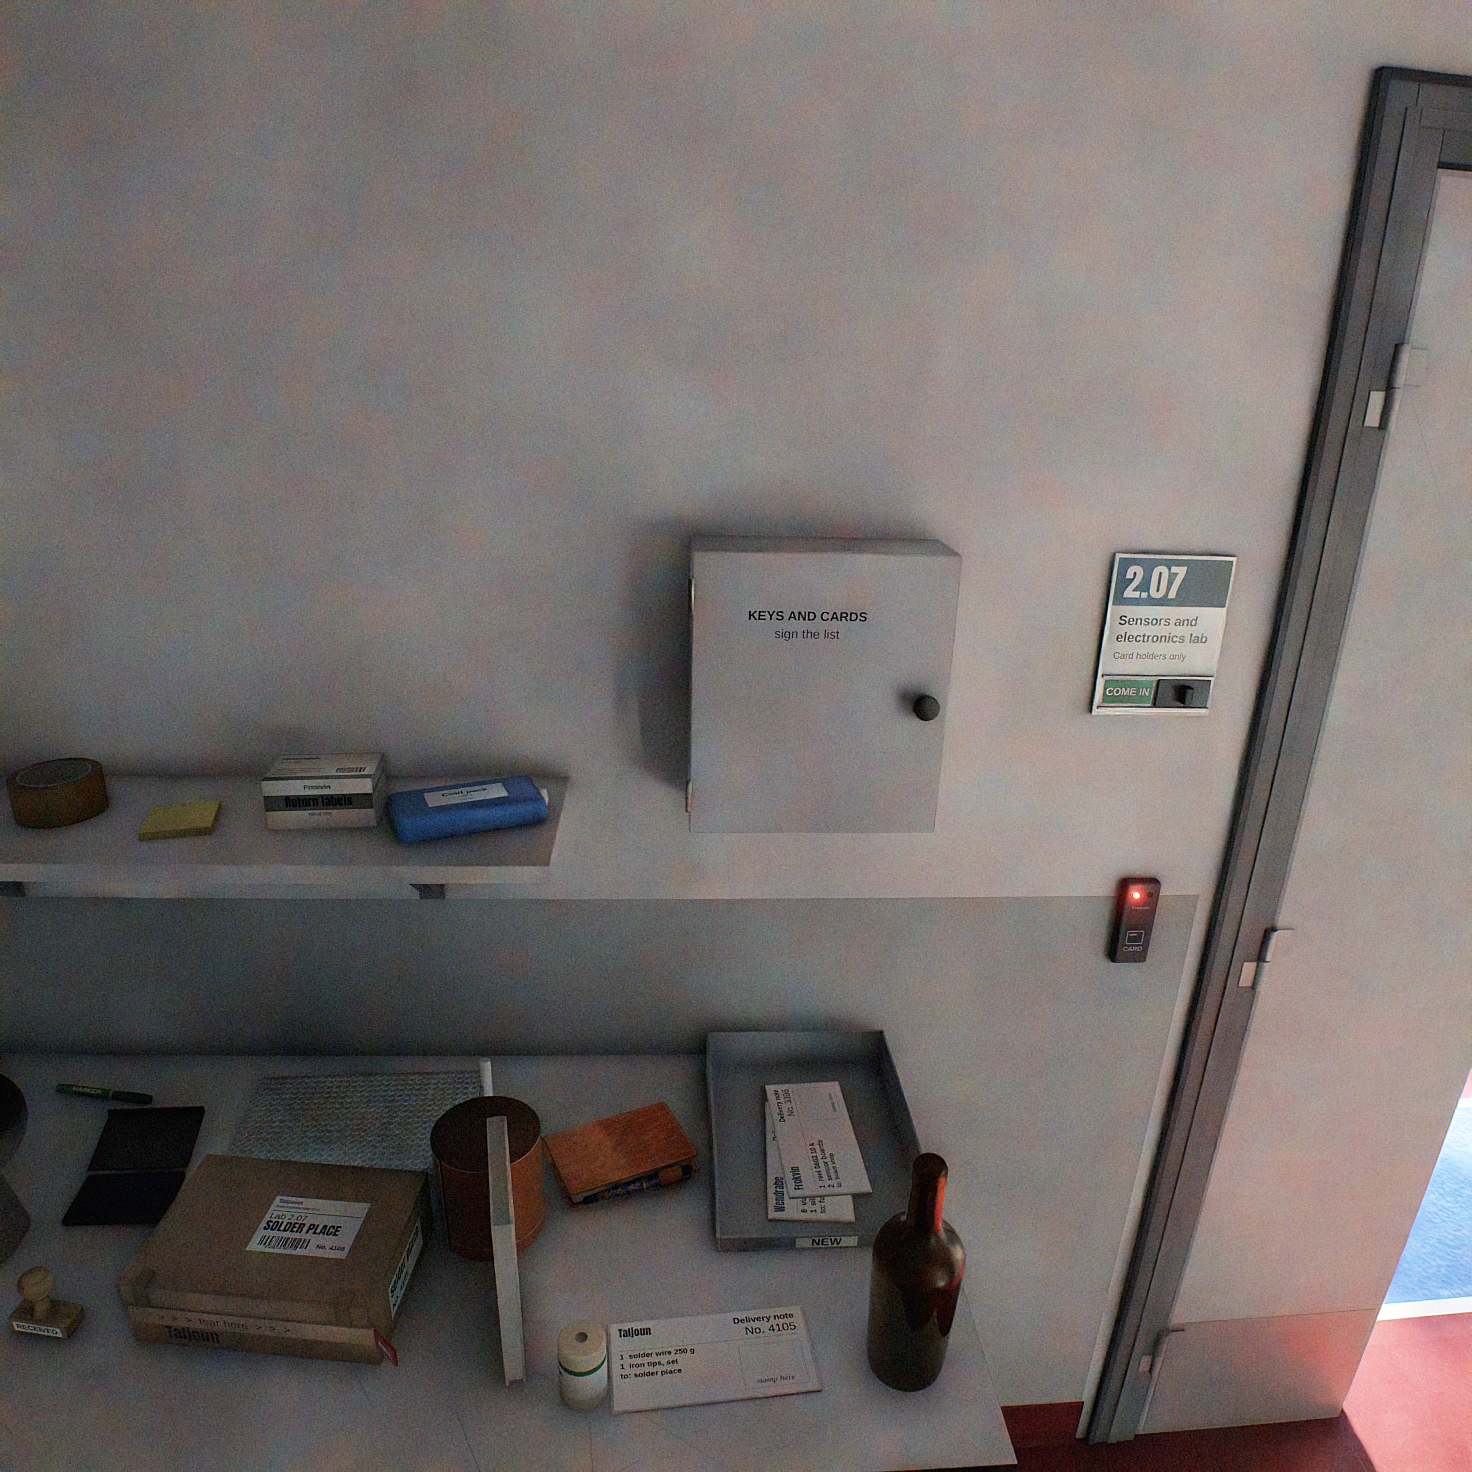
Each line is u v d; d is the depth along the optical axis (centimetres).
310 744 129.3
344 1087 138.4
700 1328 105.1
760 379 117.1
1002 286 114.9
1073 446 121.7
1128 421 121.0
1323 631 130.4
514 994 143.8
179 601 122.1
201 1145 127.3
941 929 144.0
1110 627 129.0
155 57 102.0
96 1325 102.1
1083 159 110.7
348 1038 144.9
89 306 110.0
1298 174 112.2
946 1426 95.7
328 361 113.7
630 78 105.6
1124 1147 160.2
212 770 129.8
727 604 114.9
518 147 107.3
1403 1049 156.2
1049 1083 154.8
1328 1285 174.0
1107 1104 156.9
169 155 105.4
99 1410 93.5
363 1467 90.1
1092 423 120.8
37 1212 115.6
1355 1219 168.7
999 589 127.4
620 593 124.9
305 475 117.9
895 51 106.0
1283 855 141.8
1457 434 122.9
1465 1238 228.7
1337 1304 175.9
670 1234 117.2
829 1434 94.8
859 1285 111.1
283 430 116.0
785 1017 147.7
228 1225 105.2
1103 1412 181.1
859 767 122.7
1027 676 131.6
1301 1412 185.9
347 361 113.8
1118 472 123.1
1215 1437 184.8
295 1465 89.9
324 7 101.5
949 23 105.3
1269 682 132.2
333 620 124.0
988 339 116.9
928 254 113.4
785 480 121.3
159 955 138.7
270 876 108.0
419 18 102.4
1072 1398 180.8
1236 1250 169.3
